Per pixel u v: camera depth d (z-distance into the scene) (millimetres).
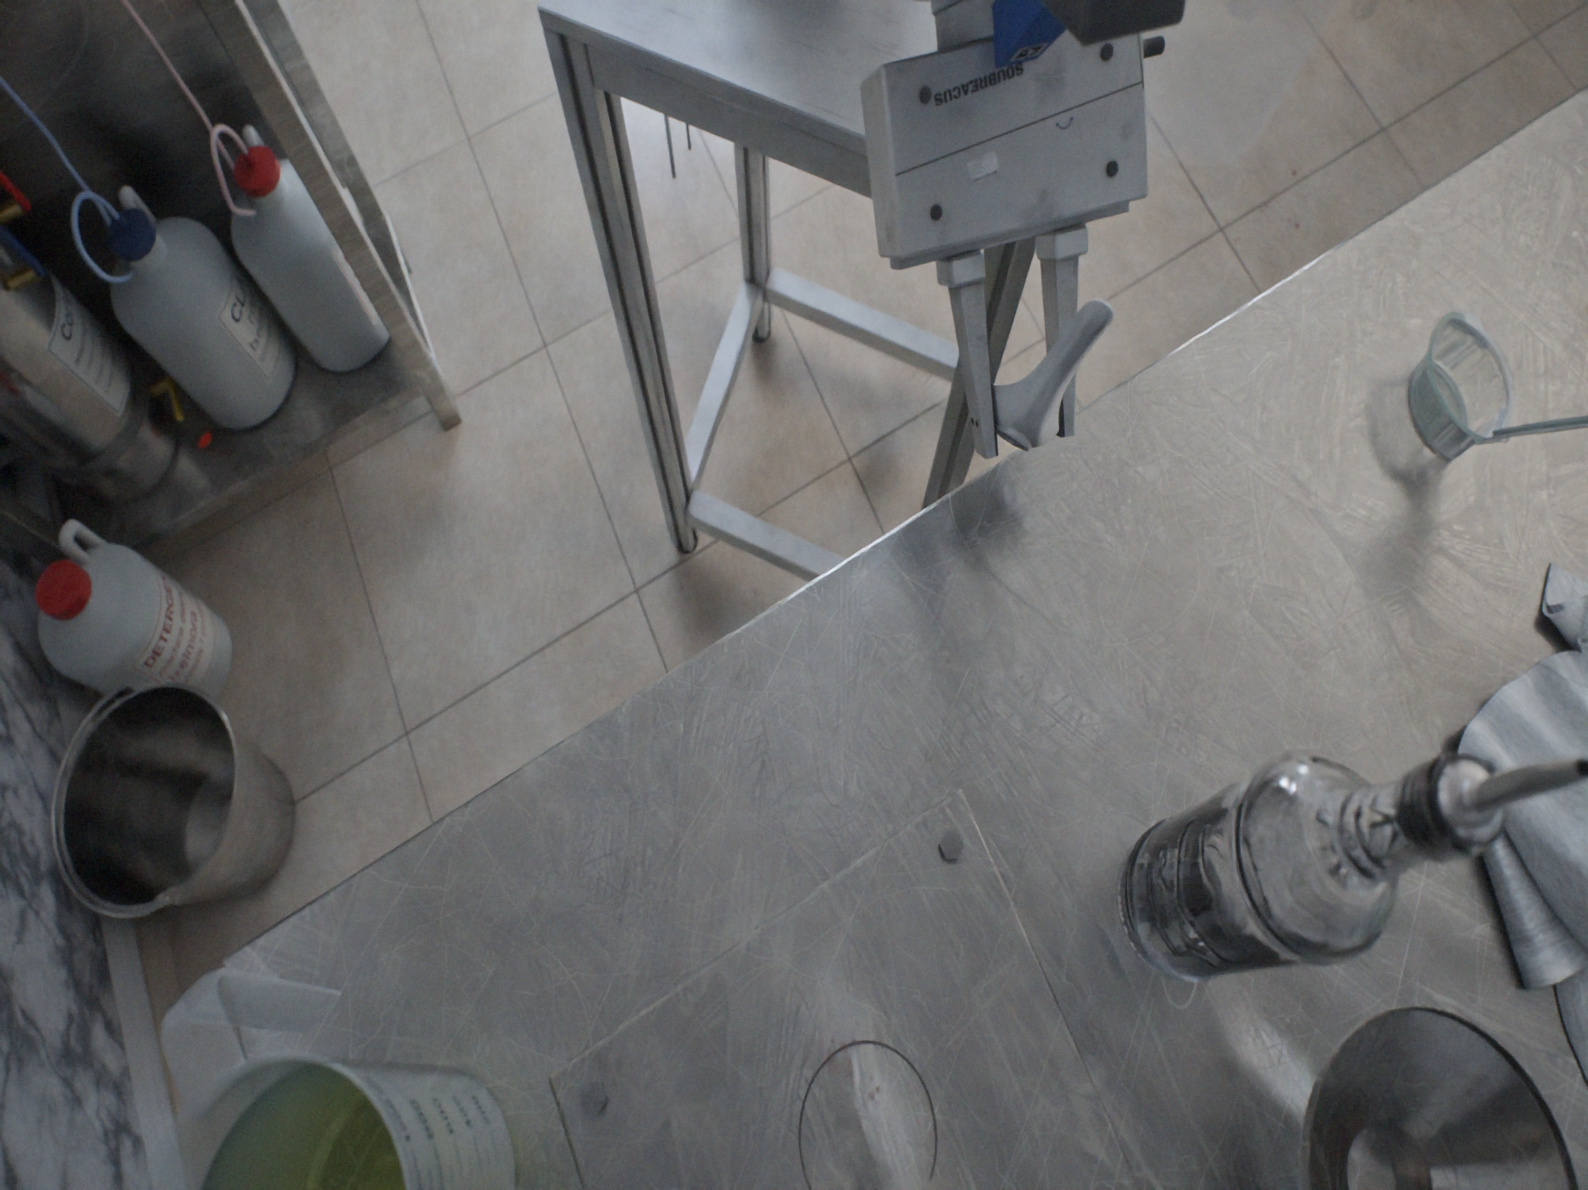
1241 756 518
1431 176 1744
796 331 1637
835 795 510
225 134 1324
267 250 1258
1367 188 1734
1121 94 444
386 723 1442
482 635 1482
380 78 1780
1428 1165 442
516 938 488
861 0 717
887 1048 466
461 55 1797
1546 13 1855
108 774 1255
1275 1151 464
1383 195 1730
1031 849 504
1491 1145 427
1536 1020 482
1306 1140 409
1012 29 403
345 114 1756
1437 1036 431
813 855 502
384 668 1465
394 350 1475
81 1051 1110
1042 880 499
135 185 1308
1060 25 394
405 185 1713
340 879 1378
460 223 1692
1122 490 561
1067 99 441
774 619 537
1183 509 558
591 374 1610
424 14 1824
